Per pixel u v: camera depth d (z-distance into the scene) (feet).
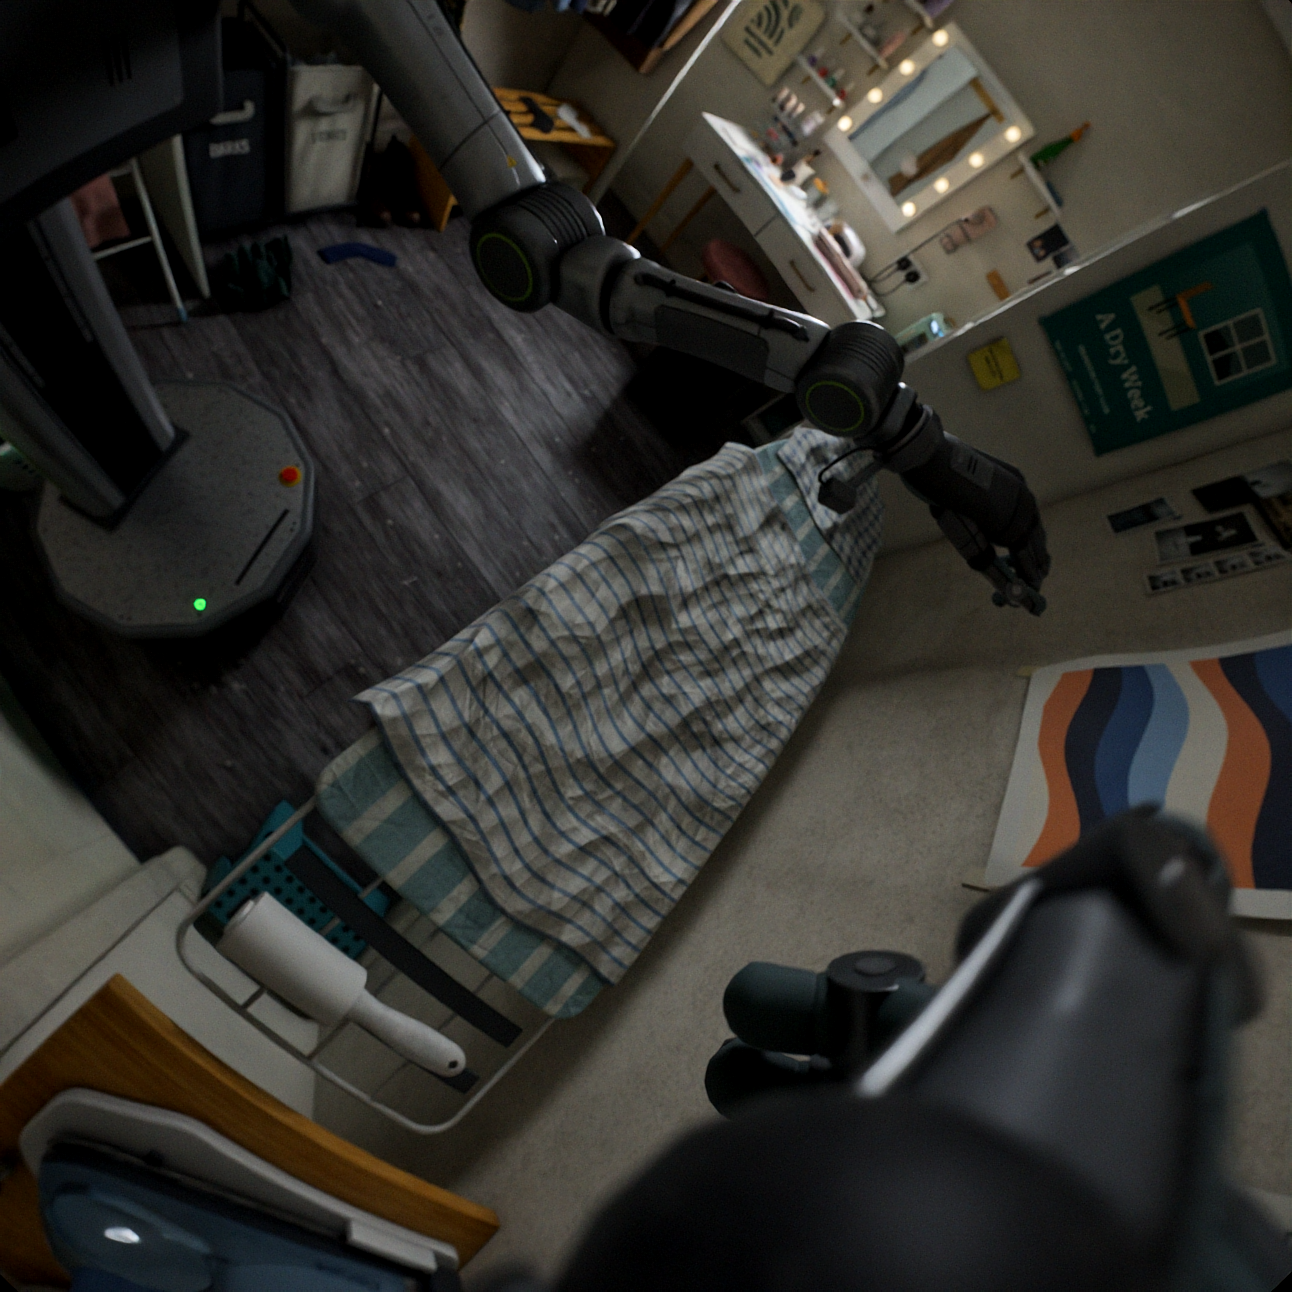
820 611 2.271
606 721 1.507
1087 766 1.098
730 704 1.821
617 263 1.138
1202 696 0.950
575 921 1.313
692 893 1.785
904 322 5.339
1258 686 0.818
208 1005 1.607
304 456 2.730
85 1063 0.481
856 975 0.209
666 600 1.732
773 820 1.883
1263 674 0.824
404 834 1.110
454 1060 0.961
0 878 1.130
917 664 2.132
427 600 3.882
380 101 2.657
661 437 5.800
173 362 2.802
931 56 2.952
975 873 1.108
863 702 2.176
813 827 1.704
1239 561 1.120
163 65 0.484
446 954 2.358
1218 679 0.939
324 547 3.444
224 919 2.058
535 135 3.823
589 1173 0.920
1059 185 3.189
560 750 1.402
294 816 0.998
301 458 2.716
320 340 3.583
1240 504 1.266
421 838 1.132
